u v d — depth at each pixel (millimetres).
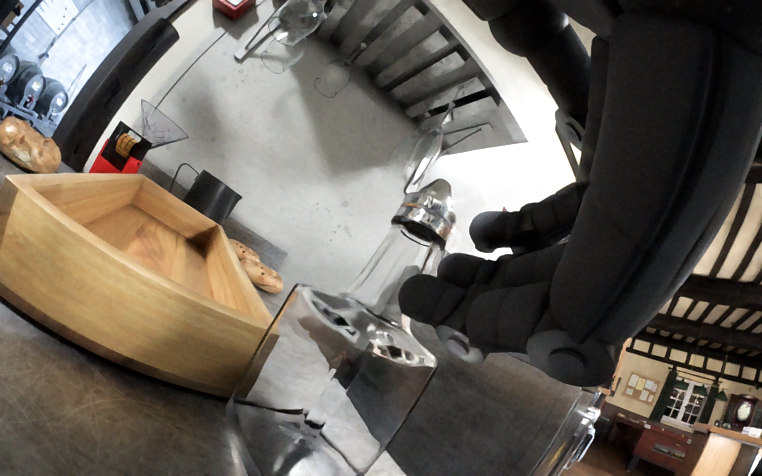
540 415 277
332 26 521
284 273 601
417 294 52
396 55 553
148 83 405
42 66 1093
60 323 51
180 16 407
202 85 468
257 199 559
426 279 54
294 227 606
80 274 58
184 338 89
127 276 72
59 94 1396
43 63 1084
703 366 1937
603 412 3639
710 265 1282
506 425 307
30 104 1023
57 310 51
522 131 547
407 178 751
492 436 311
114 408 51
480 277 57
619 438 2861
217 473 58
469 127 654
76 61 1643
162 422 64
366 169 686
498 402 345
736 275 905
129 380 69
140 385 72
